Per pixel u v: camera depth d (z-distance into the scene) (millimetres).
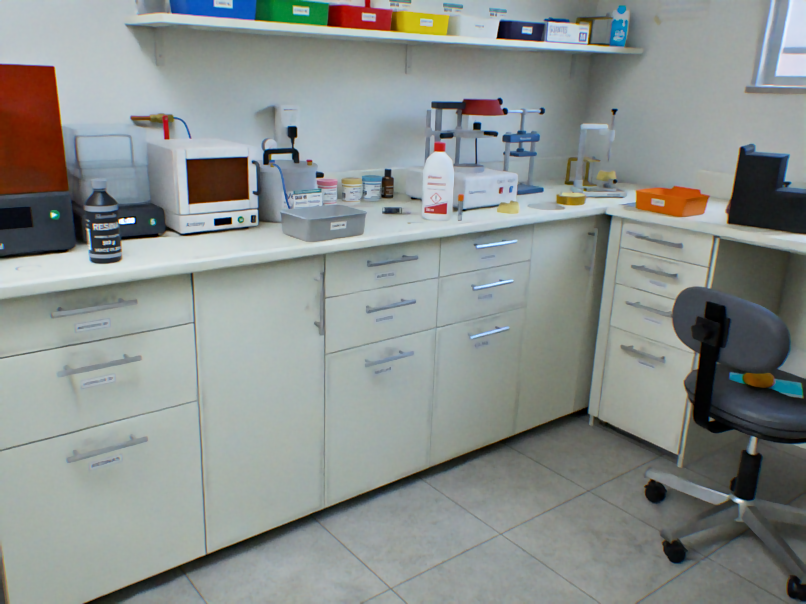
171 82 2083
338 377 2029
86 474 1652
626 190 2874
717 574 1985
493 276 2314
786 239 2068
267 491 1979
